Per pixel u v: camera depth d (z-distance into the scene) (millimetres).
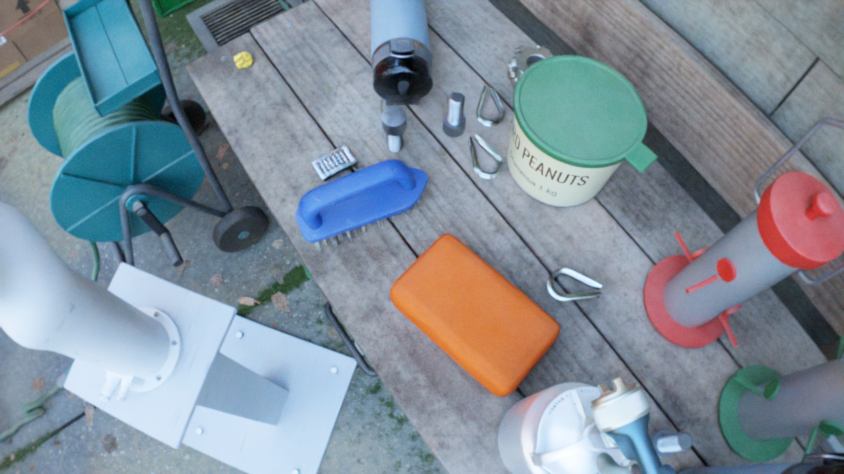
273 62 735
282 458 1250
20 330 404
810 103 520
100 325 511
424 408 533
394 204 594
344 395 1326
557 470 369
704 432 519
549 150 529
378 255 606
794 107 542
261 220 1437
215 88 711
